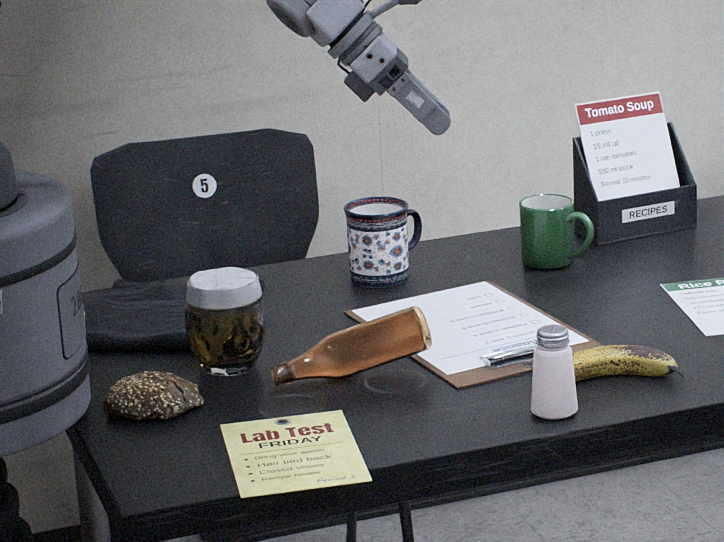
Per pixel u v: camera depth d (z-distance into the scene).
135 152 3.500
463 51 3.745
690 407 2.520
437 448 2.422
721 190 4.040
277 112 3.641
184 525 2.299
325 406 2.549
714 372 2.625
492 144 3.821
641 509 3.951
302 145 3.572
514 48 3.782
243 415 2.529
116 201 3.484
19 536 2.554
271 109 3.635
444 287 2.951
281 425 2.492
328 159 3.704
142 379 2.538
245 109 3.617
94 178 3.464
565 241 3.004
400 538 3.858
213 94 3.586
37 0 3.423
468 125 3.791
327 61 3.650
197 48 3.552
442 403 2.550
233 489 2.329
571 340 2.730
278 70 3.619
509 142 3.833
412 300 2.890
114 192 3.483
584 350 2.610
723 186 4.039
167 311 2.858
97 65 3.493
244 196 3.564
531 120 3.837
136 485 2.345
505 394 2.572
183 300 2.913
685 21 3.903
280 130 3.567
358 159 3.726
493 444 2.429
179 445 2.448
